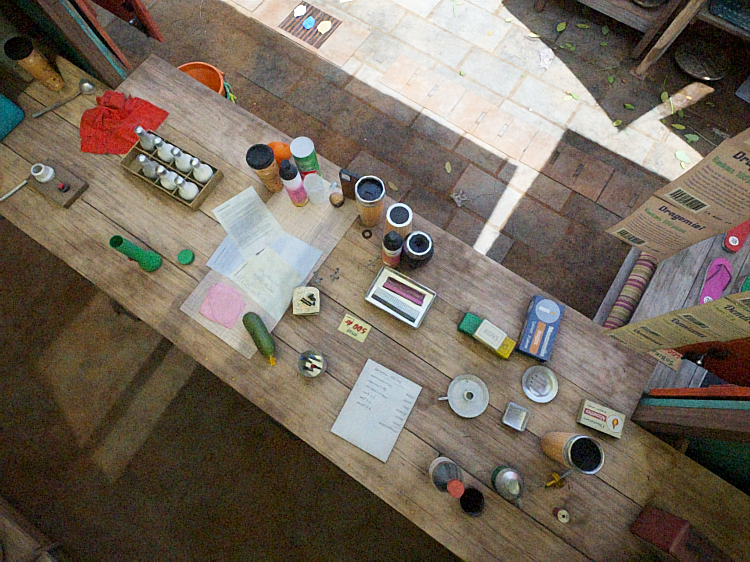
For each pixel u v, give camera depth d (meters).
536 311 1.126
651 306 1.480
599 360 1.131
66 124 1.343
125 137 1.311
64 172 1.268
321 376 1.119
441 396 1.105
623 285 1.916
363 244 1.226
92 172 1.293
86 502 1.836
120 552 1.782
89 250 1.220
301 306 1.133
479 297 1.181
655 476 1.050
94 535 1.800
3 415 1.939
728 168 0.306
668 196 0.361
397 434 1.070
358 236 1.233
